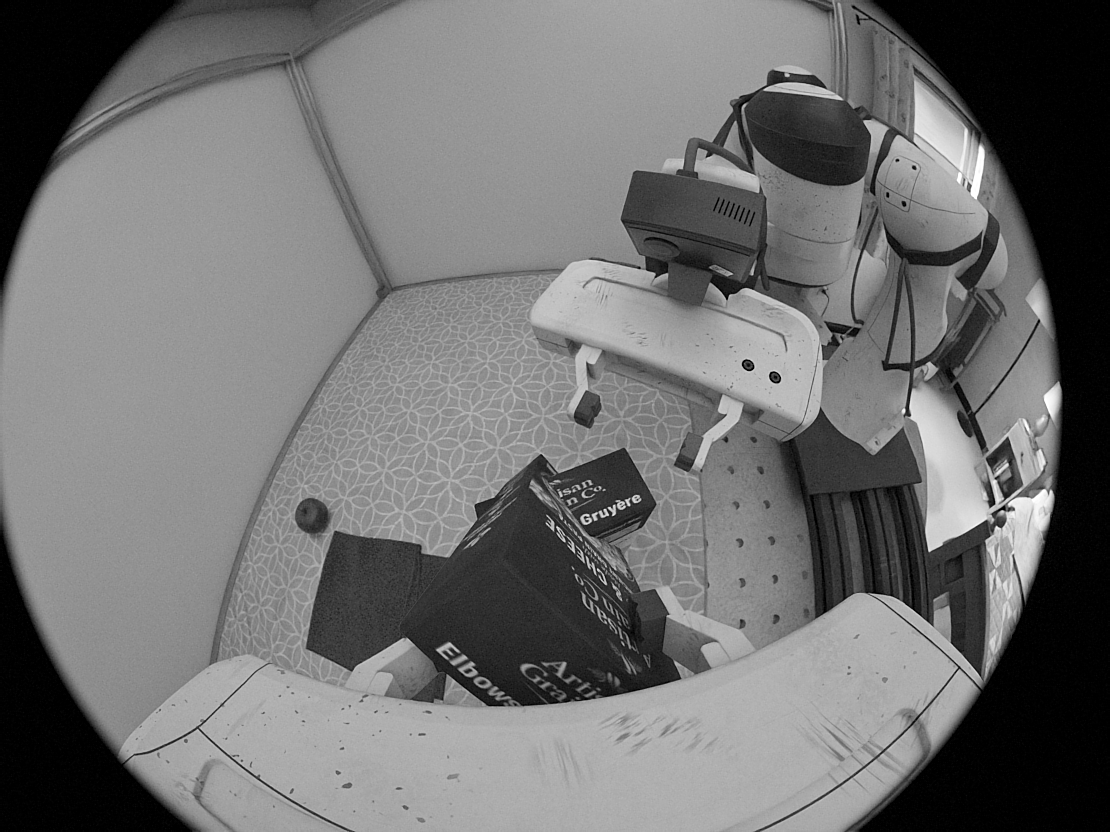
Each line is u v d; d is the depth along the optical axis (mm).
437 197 617
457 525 390
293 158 424
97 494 136
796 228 150
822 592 223
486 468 436
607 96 384
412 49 315
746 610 257
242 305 414
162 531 247
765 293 581
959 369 842
